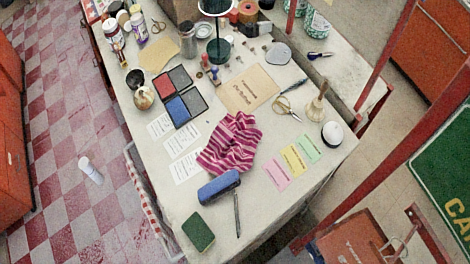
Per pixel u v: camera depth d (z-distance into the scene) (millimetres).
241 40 1107
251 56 1065
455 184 269
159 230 821
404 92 1935
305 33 1093
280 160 865
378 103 1037
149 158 882
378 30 664
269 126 921
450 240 1396
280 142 893
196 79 1021
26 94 2067
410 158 334
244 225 778
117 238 1521
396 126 1797
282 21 1128
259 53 1071
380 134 1772
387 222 1498
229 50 1035
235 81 1004
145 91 926
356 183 1624
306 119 929
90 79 2085
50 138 1848
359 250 448
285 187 823
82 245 1499
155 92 1002
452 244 1382
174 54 1073
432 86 1730
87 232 1535
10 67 1903
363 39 731
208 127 927
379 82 973
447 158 271
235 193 808
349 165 1680
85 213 1590
